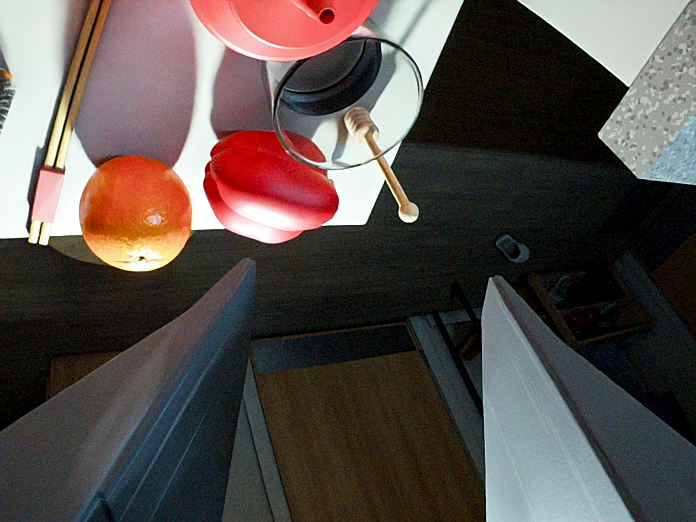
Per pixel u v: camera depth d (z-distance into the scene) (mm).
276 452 1683
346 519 1583
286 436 1737
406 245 1813
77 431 55
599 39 230
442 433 1933
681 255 2264
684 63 189
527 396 82
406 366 2116
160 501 63
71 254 727
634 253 2540
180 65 270
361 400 1936
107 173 271
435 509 1694
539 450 74
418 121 1338
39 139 272
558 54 1279
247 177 286
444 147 1455
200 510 81
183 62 269
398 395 2002
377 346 2144
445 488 1765
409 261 1908
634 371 2528
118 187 266
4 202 297
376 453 1793
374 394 1972
